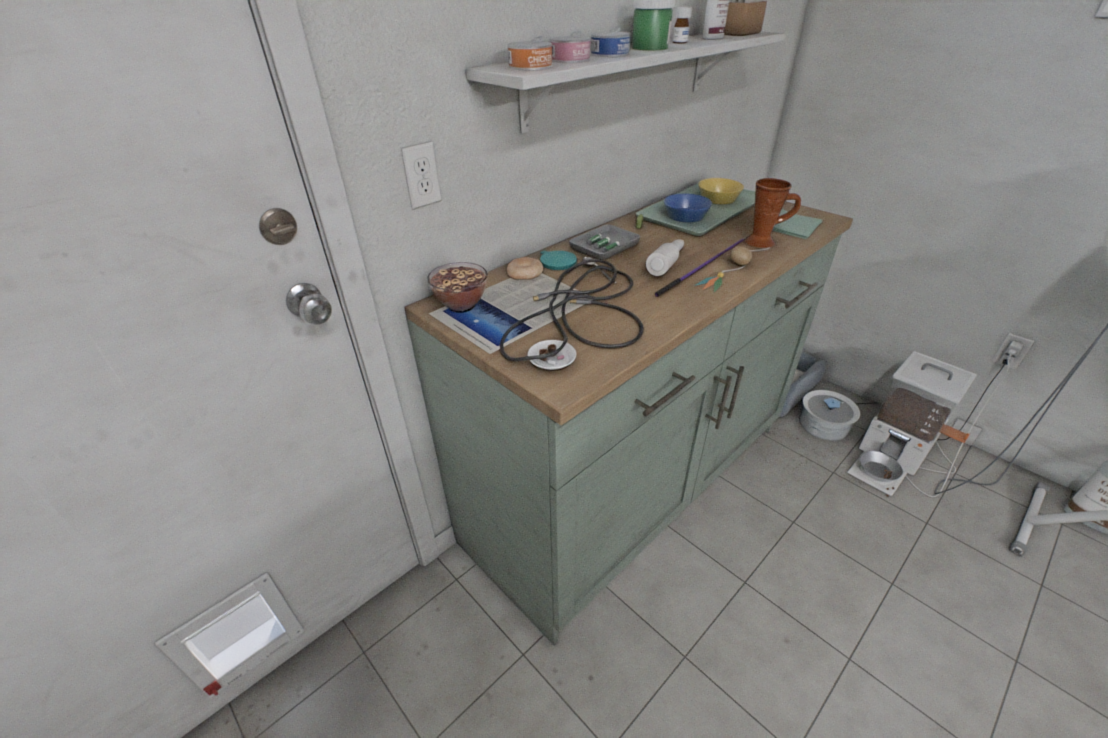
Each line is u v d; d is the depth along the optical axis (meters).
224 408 0.964
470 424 1.153
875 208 1.850
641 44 1.160
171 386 0.884
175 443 0.930
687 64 1.443
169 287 0.819
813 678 1.330
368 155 0.943
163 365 0.862
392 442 1.276
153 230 0.773
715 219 1.486
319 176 0.889
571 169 1.310
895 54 1.625
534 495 1.071
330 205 0.923
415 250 1.098
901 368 1.760
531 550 1.218
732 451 1.748
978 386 1.860
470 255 1.206
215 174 0.797
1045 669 1.339
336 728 1.259
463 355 1.026
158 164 0.744
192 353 0.885
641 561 1.600
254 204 0.852
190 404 0.919
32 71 0.624
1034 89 1.441
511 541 1.289
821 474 1.860
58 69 0.638
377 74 0.894
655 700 1.296
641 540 1.482
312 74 0.816
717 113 1.645
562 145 1.255
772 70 1.759
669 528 1.692
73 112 0.663
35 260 0.699
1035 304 1.644
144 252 0.778
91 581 0.933
